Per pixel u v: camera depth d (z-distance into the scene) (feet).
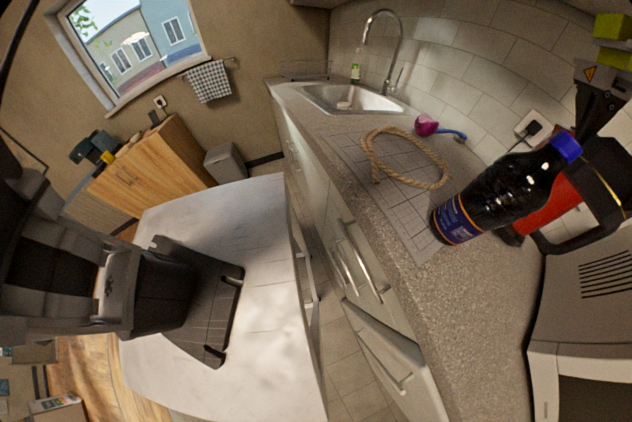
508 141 0.600
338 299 2.850
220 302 0.363
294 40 1.859
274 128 3.928
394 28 0.870
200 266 0.415
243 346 0.324
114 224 2.702
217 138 3.284
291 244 0.523
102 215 2.065
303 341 0.350
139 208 2.312
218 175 3.430
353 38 1.498
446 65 0.745
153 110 1.474
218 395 0.212
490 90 0.525
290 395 0.251
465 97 0.791
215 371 0.260
